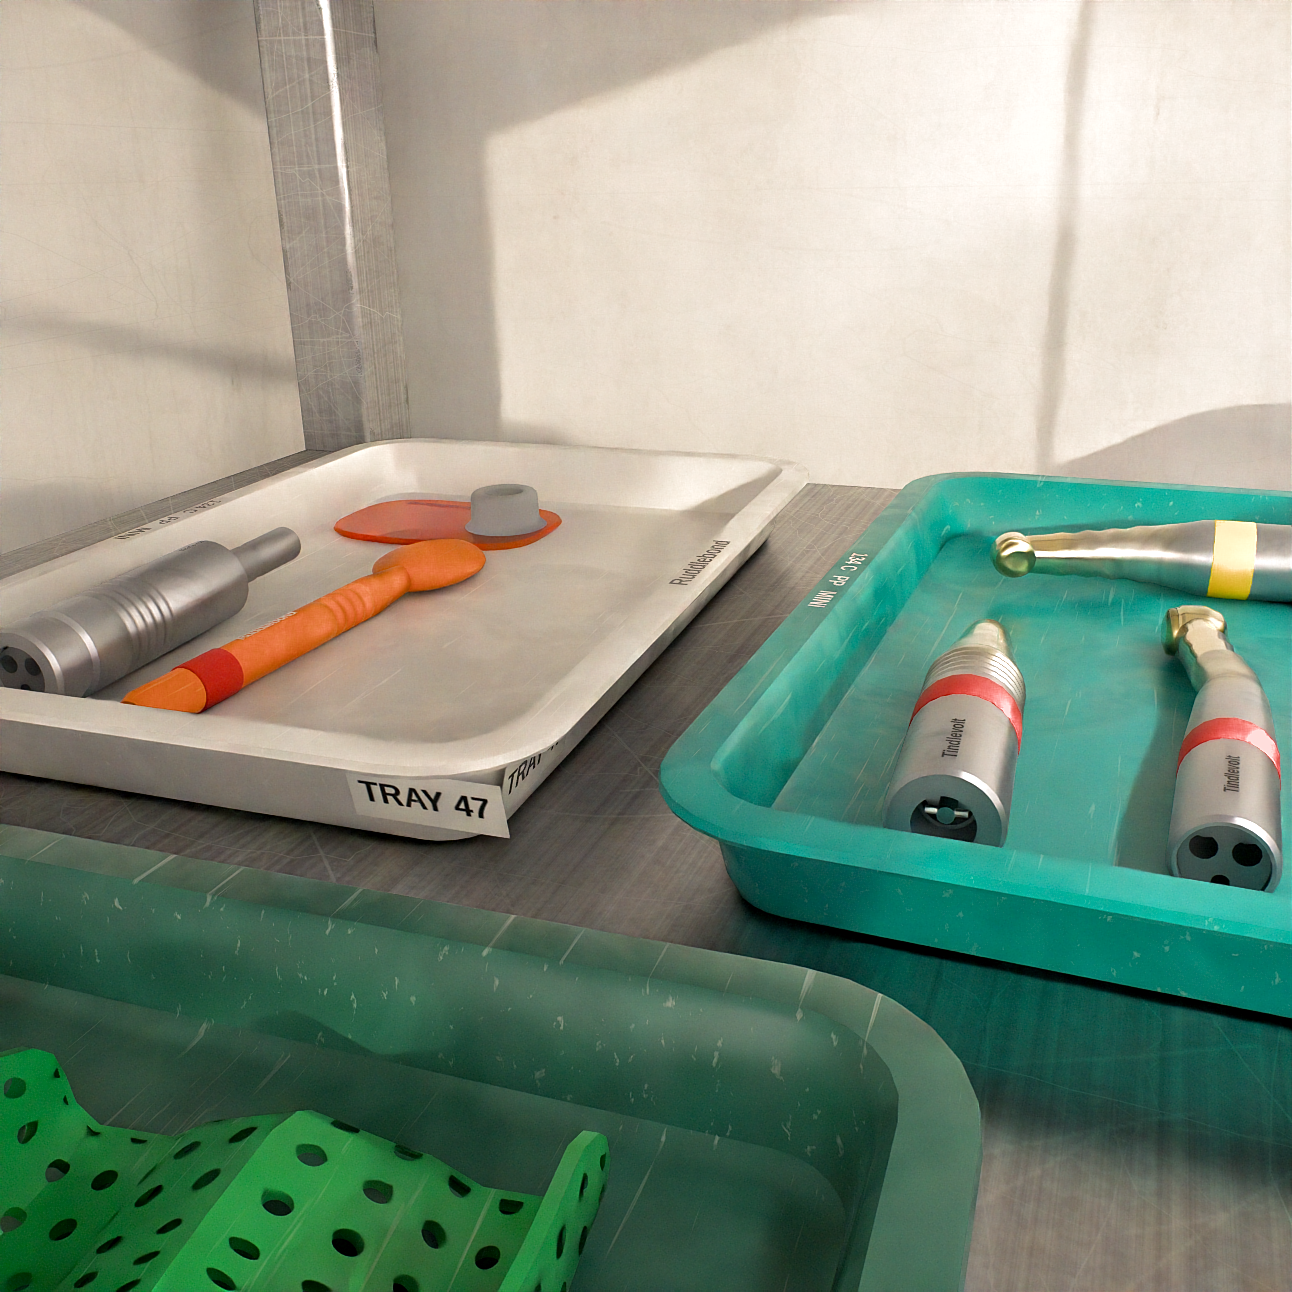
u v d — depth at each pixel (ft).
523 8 1.823
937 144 1.686
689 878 0.706
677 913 0.673
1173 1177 0.493
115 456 1.681
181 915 0.567
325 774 0.738
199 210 1.777
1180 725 0.850
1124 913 0.547
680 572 0.991
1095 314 1.686
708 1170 0.485
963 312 1.745
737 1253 0.448
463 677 0.957
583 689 0.775
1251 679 0.809
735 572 1.211
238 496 1.253
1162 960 0.583
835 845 0.593
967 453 1.807
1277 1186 0.488
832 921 0.649
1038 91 1.623
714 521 1.354
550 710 0.747
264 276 1.920
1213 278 1.623
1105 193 1.634
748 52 1.733
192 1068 0.546
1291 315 1.605
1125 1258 0.458
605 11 1.783
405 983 0.533
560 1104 0.515
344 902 0.556
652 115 1.808
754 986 0.494
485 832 0.720
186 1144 0.469
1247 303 1.618
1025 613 1.063
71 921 0.588
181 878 0.578
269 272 1.930
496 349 2.017
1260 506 1.172
